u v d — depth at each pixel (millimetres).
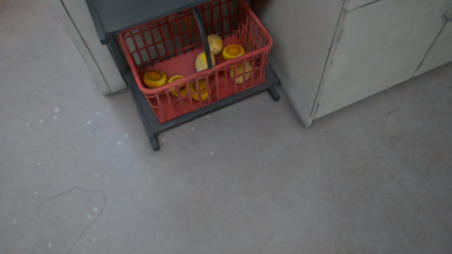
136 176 1197
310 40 976
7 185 1202
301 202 1127
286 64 1198
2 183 1207
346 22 804
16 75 1437
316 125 1260
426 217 1086
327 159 1195
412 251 1040
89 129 1295
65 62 1458
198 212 1127
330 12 831
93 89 1383
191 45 1267
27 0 1658
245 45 1267
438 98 1291
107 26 767
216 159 1214
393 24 896
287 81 1249
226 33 1293
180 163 1212
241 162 1204
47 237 1110
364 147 1210
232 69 1174
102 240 1098
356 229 1079
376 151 1200
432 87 1315
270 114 1290
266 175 1177
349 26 822
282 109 1298
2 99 1381
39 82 1413
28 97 1380
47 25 1569
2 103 1372
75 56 1471
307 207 1119
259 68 1125
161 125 1150
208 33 1345
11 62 1473
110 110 1331
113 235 1104
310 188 1148
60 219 1136
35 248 1095
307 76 1082
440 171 1156
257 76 1220
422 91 1309
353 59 956
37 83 1412
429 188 1130
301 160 1197
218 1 1171
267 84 1209
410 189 1131
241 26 1338
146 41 1248
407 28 943
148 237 1096
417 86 1320
